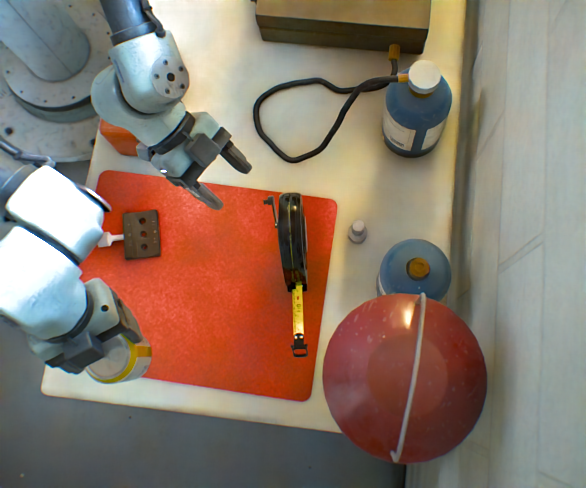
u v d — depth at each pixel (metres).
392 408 0.690
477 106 1.135
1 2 1.524
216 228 1.141
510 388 0.709
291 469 1.720
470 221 1.085
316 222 1.137
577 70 0.585
